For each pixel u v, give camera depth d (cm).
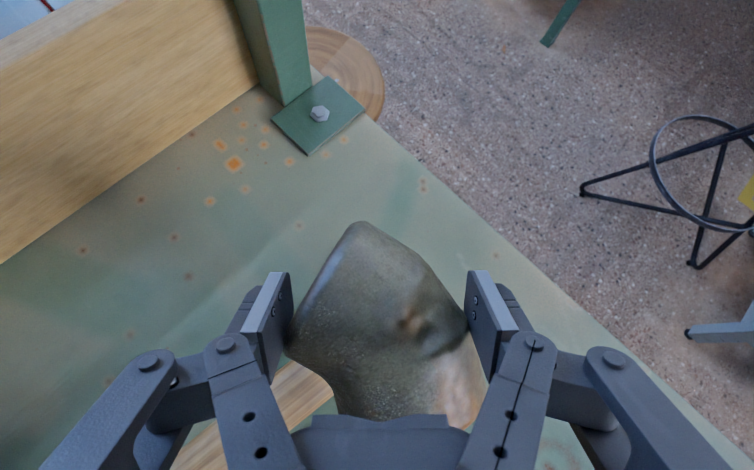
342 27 146.0
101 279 23.1
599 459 9.1
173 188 25.3
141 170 25.6
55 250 23.4
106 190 24.9
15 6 45.8
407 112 135.6
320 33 81.0
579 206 128.5
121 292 22.9
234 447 7.0
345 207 25.8
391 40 145.7
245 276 23.8
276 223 25.1
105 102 20.4
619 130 139.9
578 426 10.0
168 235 24.3
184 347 22.2
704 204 132.3
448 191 26.7
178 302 23.0
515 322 11.6
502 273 25.1
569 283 119.4
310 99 27.8
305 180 26.2
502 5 156.0
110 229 24.1
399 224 25.7
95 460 7.3
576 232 125.2
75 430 7.9
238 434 7.2
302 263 24.3
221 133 26.9
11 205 20.6
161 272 23.5
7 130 17.7
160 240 24.1
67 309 22.4
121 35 18.5
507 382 8.3
